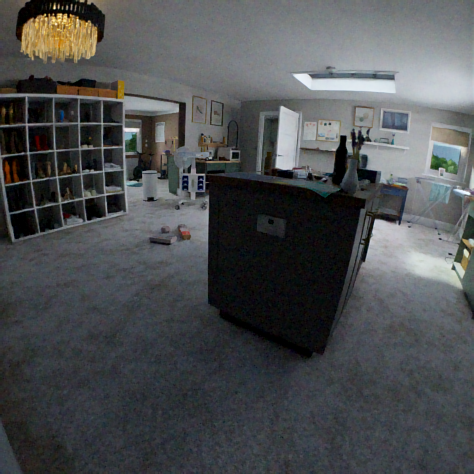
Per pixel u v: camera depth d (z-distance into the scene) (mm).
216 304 1521
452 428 734
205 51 2755
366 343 1353
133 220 3530
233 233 1298
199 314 1598
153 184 4765
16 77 2140
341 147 1214
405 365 1154
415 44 1727
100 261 2212
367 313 1648
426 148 3958
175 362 1192
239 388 1066
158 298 1734
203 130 5263
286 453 760
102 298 1660
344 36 1974
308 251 1078
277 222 1121
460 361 1111
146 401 950
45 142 2596
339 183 1273
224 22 1971
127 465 663
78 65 2751
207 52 2790
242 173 1426
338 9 1511
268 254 1206
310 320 1160
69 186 3254
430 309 1660
